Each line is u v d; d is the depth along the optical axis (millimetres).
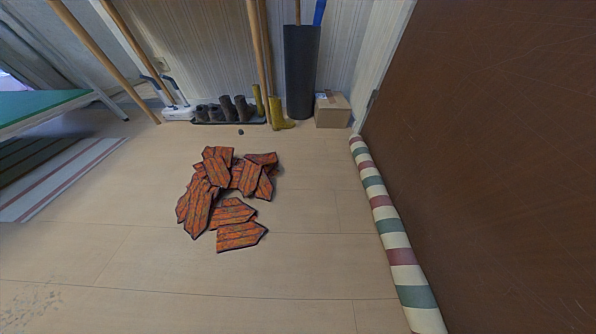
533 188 192
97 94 793
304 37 604
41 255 411
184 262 416
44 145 769
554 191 174
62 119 980
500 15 224
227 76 919
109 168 660
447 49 315
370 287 384
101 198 551
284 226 497
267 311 350
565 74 166
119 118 983
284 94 1018
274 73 905
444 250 319
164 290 370
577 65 157
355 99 868
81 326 317
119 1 634
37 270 386
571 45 161
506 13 217
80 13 1008
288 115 968
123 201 545
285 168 672
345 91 989
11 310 328
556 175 173
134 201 546
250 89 990
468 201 275
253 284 387
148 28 716
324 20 695
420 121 396
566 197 165
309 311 351
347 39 755
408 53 435
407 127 447
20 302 339
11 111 585
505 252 218
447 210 317
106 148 753
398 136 489
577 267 156
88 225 478
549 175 178
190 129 883
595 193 147
